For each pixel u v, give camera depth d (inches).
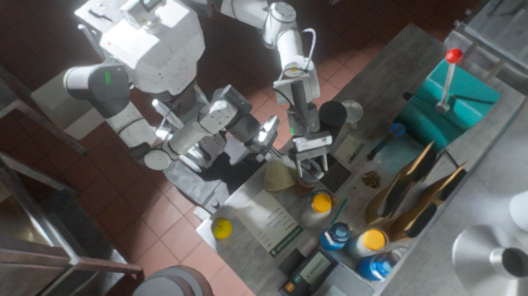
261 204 49.08
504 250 24.22
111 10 37.58
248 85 97.56
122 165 88.38
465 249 23.74
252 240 47.17
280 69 99.62
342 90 56.47
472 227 24.71
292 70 38.61
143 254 79.67
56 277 49.27
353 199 49.30
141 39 36.43
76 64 101.04
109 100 35.25
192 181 79.61
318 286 40.29
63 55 102.39
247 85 97.56
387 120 53.98
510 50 69.33
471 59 60.17
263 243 46.95
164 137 42.04
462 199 25.69
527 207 23.47
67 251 50.68
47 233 48.56
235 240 47.18
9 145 90.88
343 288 41.95
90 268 54.87
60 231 74.40
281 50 39.39
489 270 22.43
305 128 36.56
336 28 105.47
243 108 38.41
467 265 23.27
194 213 76.97
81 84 34.35
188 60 41.08
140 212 83.54
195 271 76.27
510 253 24.14
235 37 104.38
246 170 79.65
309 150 38.19
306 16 107.45
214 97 38.90
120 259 72.14
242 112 38.69
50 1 111.05
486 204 25.53
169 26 37.21
